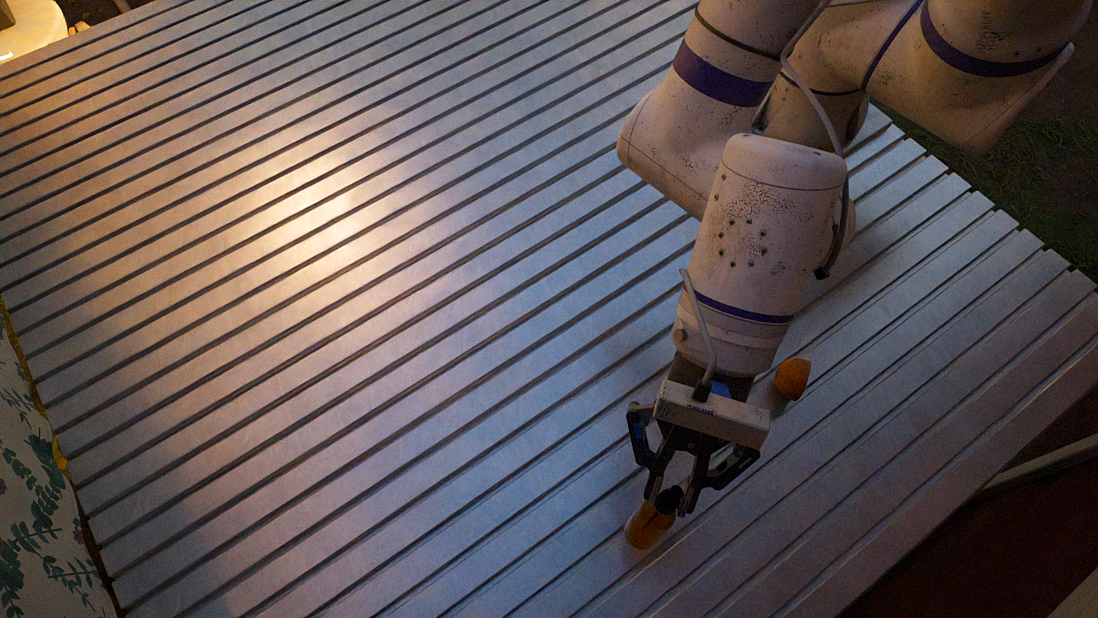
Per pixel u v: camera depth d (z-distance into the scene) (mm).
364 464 857
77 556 781
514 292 981
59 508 799
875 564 795
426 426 880
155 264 1008
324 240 1016
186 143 1107
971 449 869
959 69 770
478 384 919
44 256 1009
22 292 981
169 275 991
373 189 1059
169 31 1231
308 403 896
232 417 889
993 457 852
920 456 853
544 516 825
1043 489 1184
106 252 1011
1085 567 759
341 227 1026
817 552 802
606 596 794
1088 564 760
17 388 884
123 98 1157
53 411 896
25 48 2206
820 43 908
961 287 965
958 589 993
